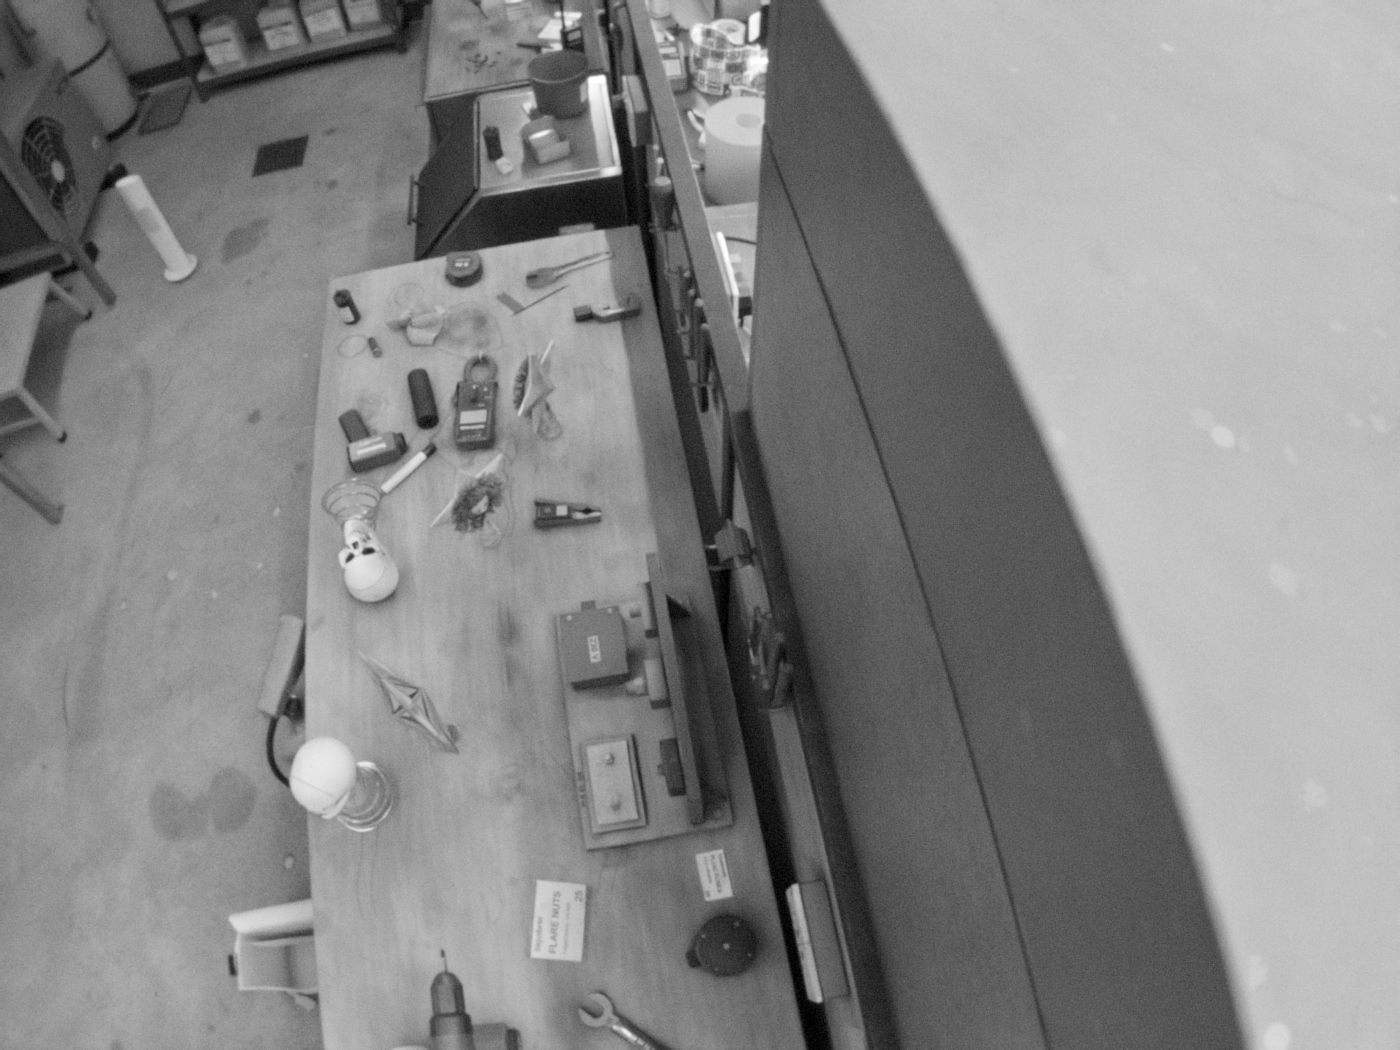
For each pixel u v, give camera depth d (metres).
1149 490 0.324
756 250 0.868
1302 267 0.390
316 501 1.494
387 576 1.350
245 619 2.348
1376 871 0.251
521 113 1.929
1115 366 0.353
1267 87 0.475
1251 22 0.520
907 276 0.454
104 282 2.892
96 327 2.914
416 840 1.221
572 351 1.648
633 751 1.261
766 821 1.631
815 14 0.511
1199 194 0.413
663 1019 1.108
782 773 1.259
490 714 1.316
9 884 1.943
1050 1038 0.397
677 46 2.153
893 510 0.550
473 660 1.357
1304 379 0.354
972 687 0.460
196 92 3.674
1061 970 0.376
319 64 3.712
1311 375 0.355
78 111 3.002
